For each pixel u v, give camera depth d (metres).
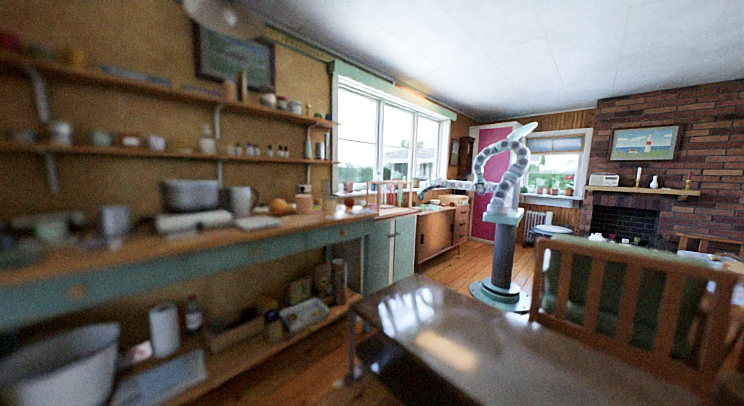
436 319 1.138
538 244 1.393
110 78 0.932
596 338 1.242
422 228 2.412
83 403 0.818
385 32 1.628
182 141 1.264
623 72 2.151
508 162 3.520
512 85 2.532
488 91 2.737
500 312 1.210
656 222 2.756
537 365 0.879
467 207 3.200
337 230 1.333
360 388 1.229
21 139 0.848
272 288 1.721
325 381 1.264
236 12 1.075
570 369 0.864
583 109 3.260
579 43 1.700
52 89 0.952
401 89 2.401
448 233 2.919
